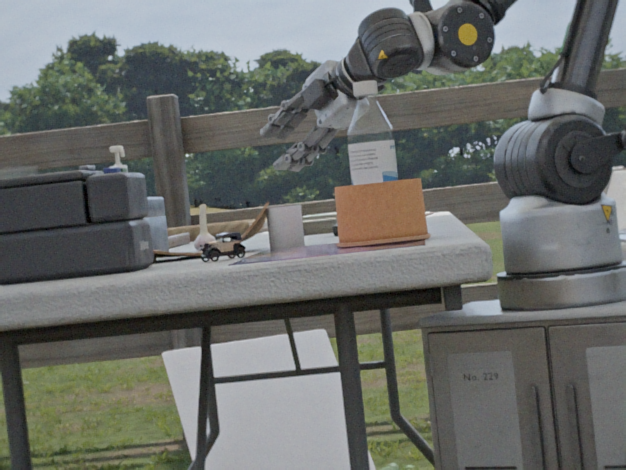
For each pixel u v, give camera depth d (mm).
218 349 3953
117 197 1705
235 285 1567
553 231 2067
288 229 1979
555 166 2069
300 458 3823
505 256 2137
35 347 5276
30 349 5278
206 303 1571
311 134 2122
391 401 3223
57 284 1594
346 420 1717
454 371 2123
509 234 2118
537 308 2071
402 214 1724
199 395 1894
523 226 2090
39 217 1713
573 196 2082
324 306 1709
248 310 1717
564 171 2074
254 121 5188
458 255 1548
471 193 5139
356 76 2053
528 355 2070
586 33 2143
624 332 2004
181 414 3807
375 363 3226
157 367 7547
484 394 2104
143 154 5222
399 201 1723
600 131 2102
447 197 5146
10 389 1741
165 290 1573
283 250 1882
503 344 2086
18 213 1715
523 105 5115
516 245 2105
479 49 2046
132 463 4651
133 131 5222
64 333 1734
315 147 2152
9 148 5258
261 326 5212
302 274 1561
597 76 2150
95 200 1707
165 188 5119
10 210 1715
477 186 5137
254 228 2029
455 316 2124
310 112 5172
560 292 2055
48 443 5361
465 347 2114
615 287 2070
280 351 4001
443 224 2334
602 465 2031
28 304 1585
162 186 5119
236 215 5205
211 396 3252
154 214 2230
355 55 2061
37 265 1715
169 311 1578
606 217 2086
